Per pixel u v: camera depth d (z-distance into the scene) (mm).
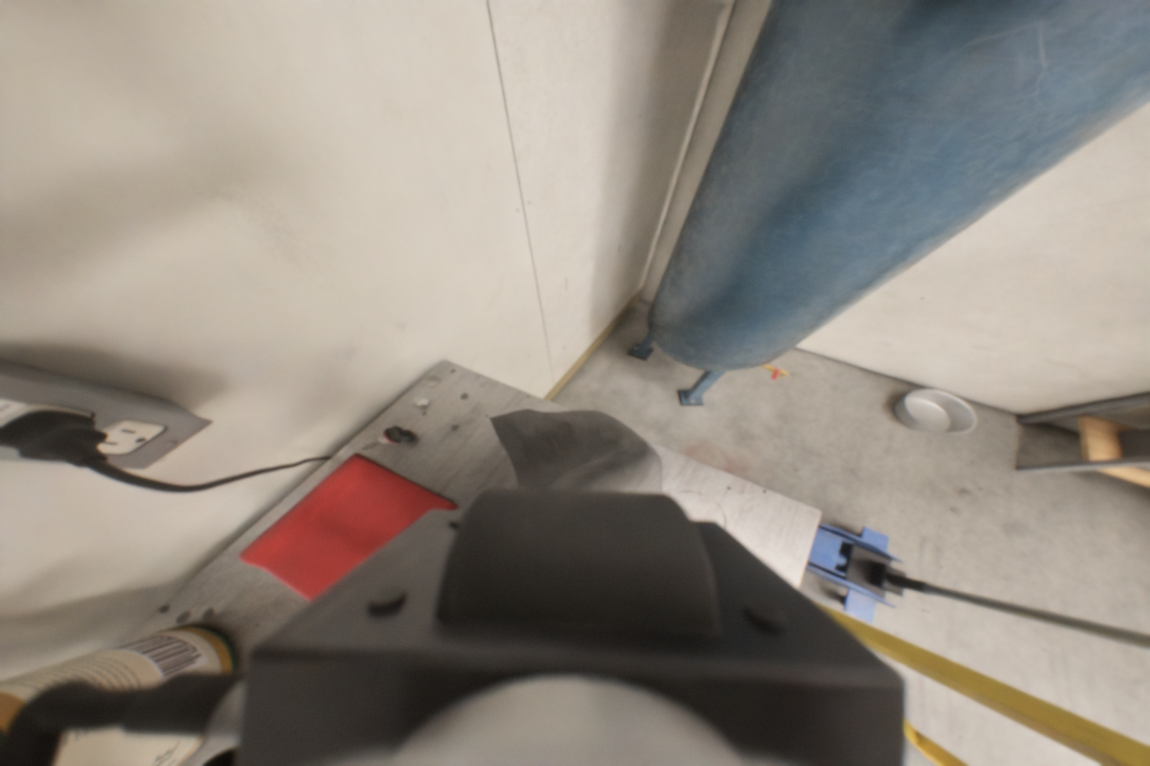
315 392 382
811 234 526
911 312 1129
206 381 283
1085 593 1012
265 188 242
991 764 824
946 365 1263
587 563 56
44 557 261
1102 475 1204
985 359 1171
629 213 881
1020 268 885
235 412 319
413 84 282
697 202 665
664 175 936
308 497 386
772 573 70
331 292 329
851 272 581
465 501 396
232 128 212
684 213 1156
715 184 589
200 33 182
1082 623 564
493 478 411
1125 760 304
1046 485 1188
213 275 246
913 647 512
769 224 546
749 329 793
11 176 162
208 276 244
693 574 55
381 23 242
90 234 190
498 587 53
